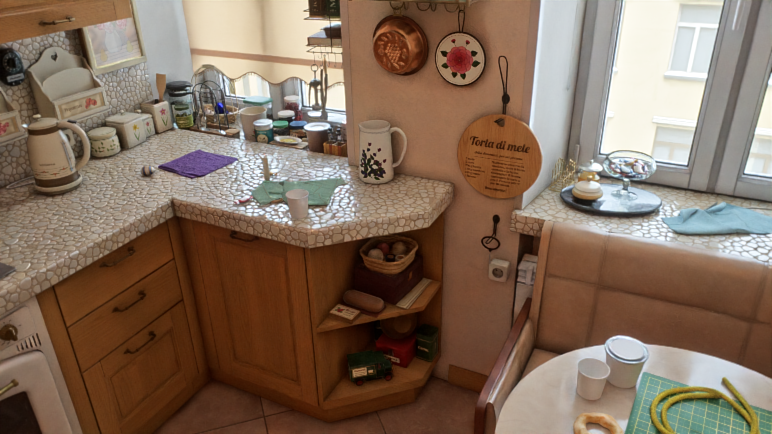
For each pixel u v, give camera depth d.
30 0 1.778
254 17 2.562
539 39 1.782
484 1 1.797
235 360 2.355
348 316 2.077
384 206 1.948
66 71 2.231
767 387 1.412
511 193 1.971
